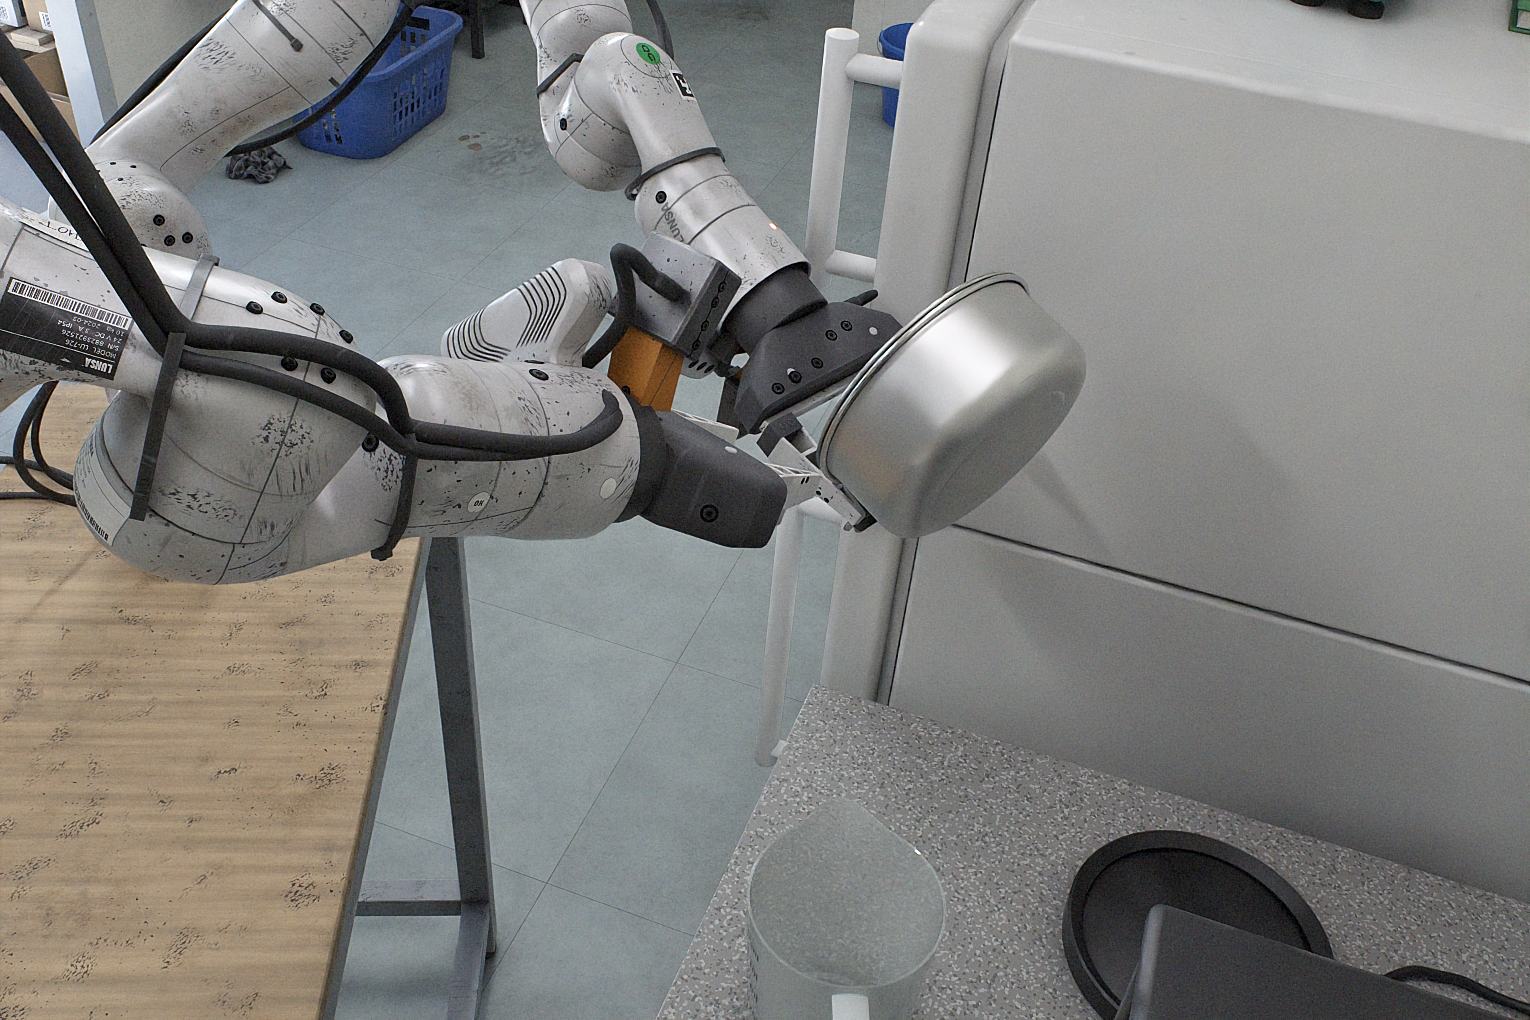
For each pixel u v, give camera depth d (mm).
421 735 2247
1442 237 797
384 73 3708
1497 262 795
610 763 2227
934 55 839
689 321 584
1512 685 952
